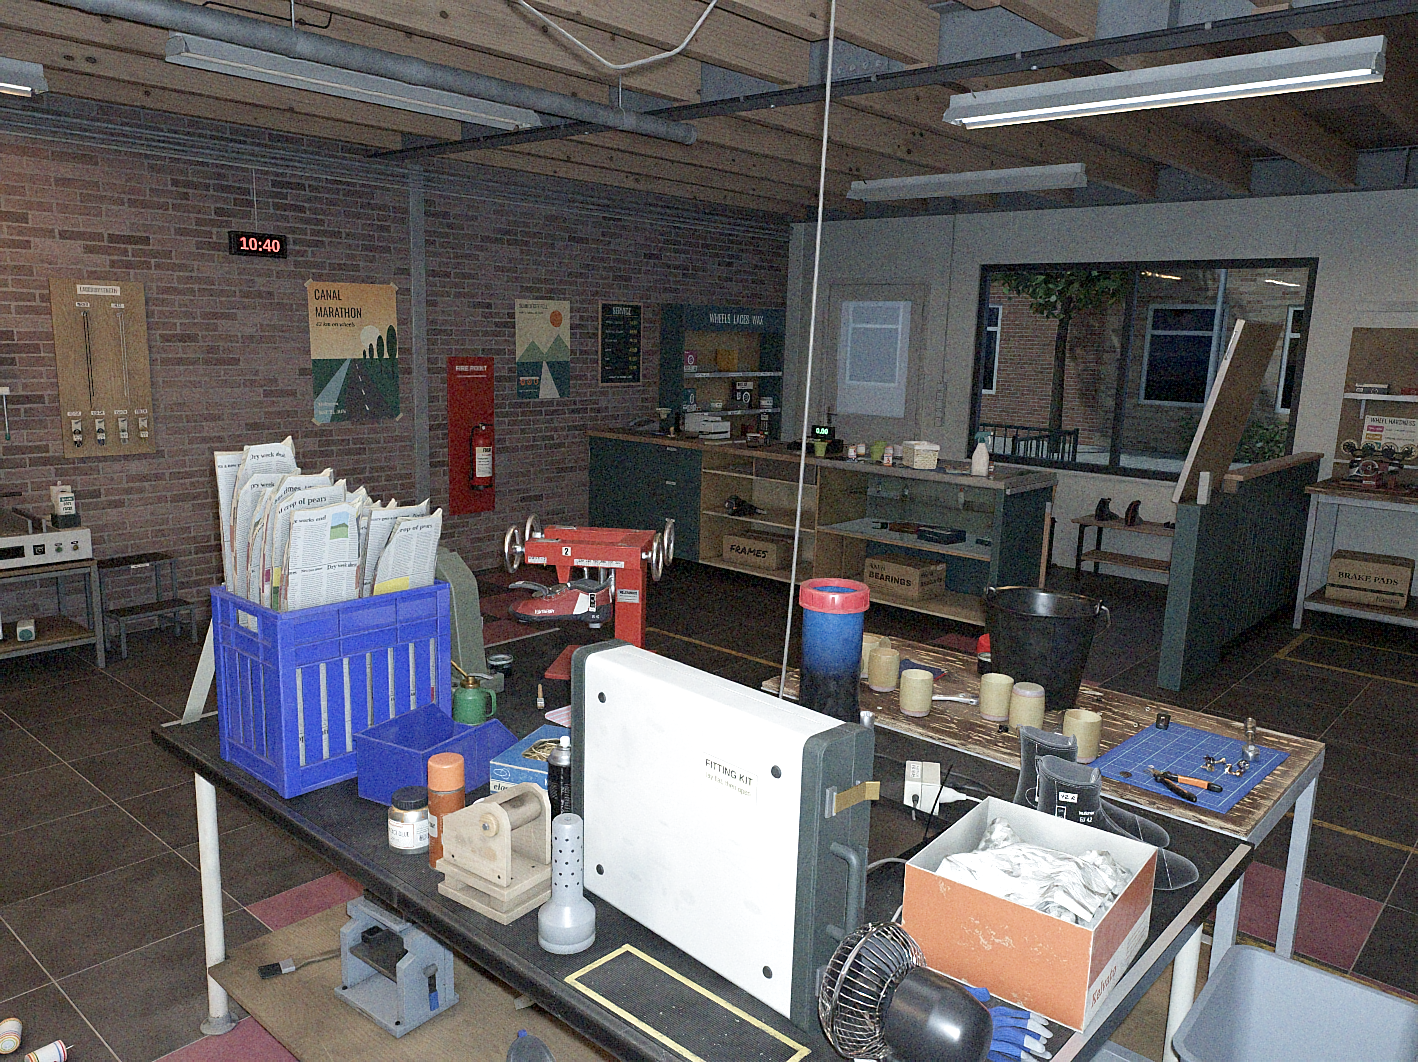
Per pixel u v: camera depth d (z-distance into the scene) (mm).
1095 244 7779
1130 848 1720
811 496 7490
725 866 1533
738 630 6212
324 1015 2400
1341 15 3140
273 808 2088
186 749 2353
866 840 1471
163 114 5568
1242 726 2663
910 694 2643
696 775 1557
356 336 6558
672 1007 1509
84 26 3979
